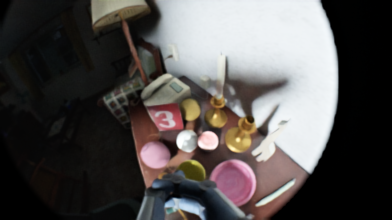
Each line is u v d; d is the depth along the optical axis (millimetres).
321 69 60
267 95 203
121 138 1151
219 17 260
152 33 1007
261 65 199
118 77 1756
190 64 573
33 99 1517
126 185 645
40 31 1161
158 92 494
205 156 248
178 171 109
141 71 718
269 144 138
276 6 105
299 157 98
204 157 246
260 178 131
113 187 624
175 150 292
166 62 989
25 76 1141
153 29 919
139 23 1401
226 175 176
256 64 213
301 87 108
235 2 187
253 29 181
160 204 51
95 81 2210
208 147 237
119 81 1587
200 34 383
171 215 126
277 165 130
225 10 228
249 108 281
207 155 249
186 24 436
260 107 235
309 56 79
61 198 392
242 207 94
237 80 301
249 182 132
